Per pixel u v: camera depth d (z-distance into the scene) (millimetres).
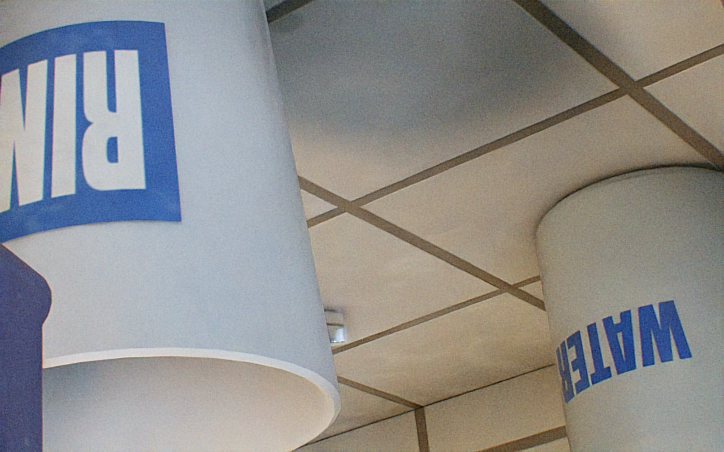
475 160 434
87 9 294
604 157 442
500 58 382
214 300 266
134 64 287
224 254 273
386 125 408
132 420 333
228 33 305
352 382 605
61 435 326
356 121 404
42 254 267
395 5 354
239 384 331
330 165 427
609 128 425
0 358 69
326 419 304
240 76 301
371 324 547
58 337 257
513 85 396
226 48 302
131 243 267
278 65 373
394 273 505
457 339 572
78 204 270
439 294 528
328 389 286
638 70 396
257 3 324
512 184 452
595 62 390
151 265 265
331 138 412
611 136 430
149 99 283
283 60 371
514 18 365
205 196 277
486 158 434
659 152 443
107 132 278
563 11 365
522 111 410
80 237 267
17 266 73
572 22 370
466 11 360
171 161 278
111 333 257
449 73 386
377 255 490
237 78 300
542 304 548
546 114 413
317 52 370
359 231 471
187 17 299
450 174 441
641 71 397
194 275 267
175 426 333
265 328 270
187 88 289
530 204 466
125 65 286
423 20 362
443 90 394
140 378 337
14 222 272
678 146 440
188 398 335
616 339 431
